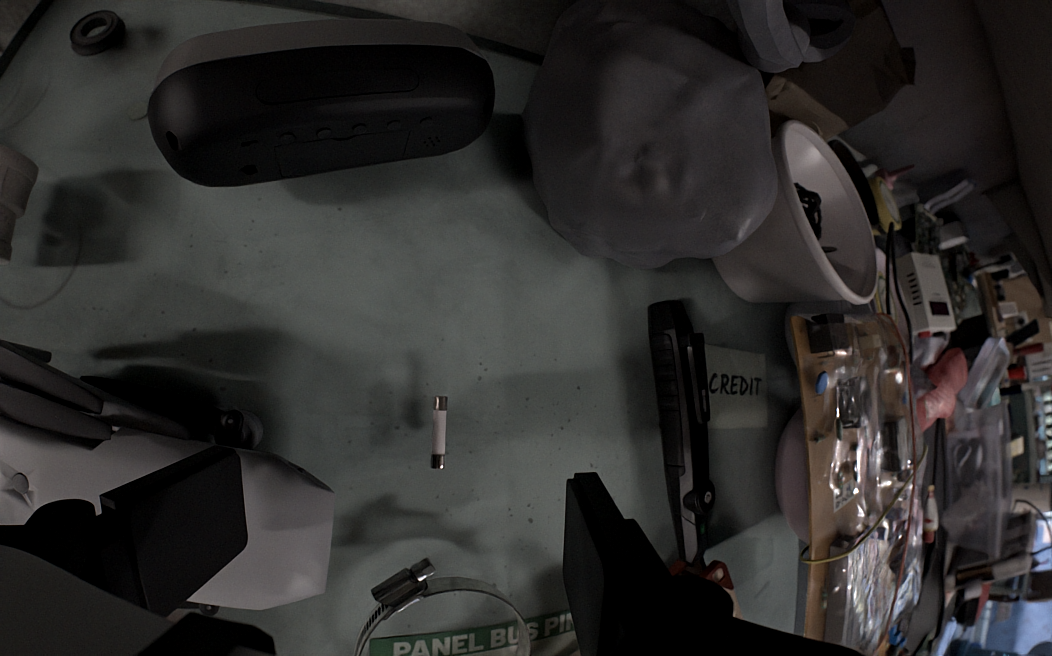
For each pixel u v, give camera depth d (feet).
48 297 0.386
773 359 0.901
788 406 0.876
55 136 0.439
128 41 0.531
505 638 0.475
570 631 0.511
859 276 0.721
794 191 0.598
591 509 0.216
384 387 0.547
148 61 0.539
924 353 1.524
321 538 0.321
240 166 0.430
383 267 0.603
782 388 0.884
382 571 0.458
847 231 0.796
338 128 0.440
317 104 0.400
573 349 0.683
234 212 0.537
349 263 0.584
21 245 0.381
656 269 0.822
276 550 0.297
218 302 0.492
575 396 0.656
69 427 0.240
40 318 0.373
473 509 0.534
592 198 0.530
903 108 0.893
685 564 0.562
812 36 0.368
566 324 0.694
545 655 0.483
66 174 0.437
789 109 0.758
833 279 0.583
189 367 0.451
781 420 0.849
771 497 0.763
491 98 0.533
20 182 0.330
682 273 0.851
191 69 0.337
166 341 0.447
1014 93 0.549
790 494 0.656
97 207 0.449
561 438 0.622
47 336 0.372
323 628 0.399
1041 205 0.780
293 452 0.471
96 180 0.457
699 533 0.548
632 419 0.684
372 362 0.552
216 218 0.523
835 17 0.378
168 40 0.564
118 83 0.507
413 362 0.574
